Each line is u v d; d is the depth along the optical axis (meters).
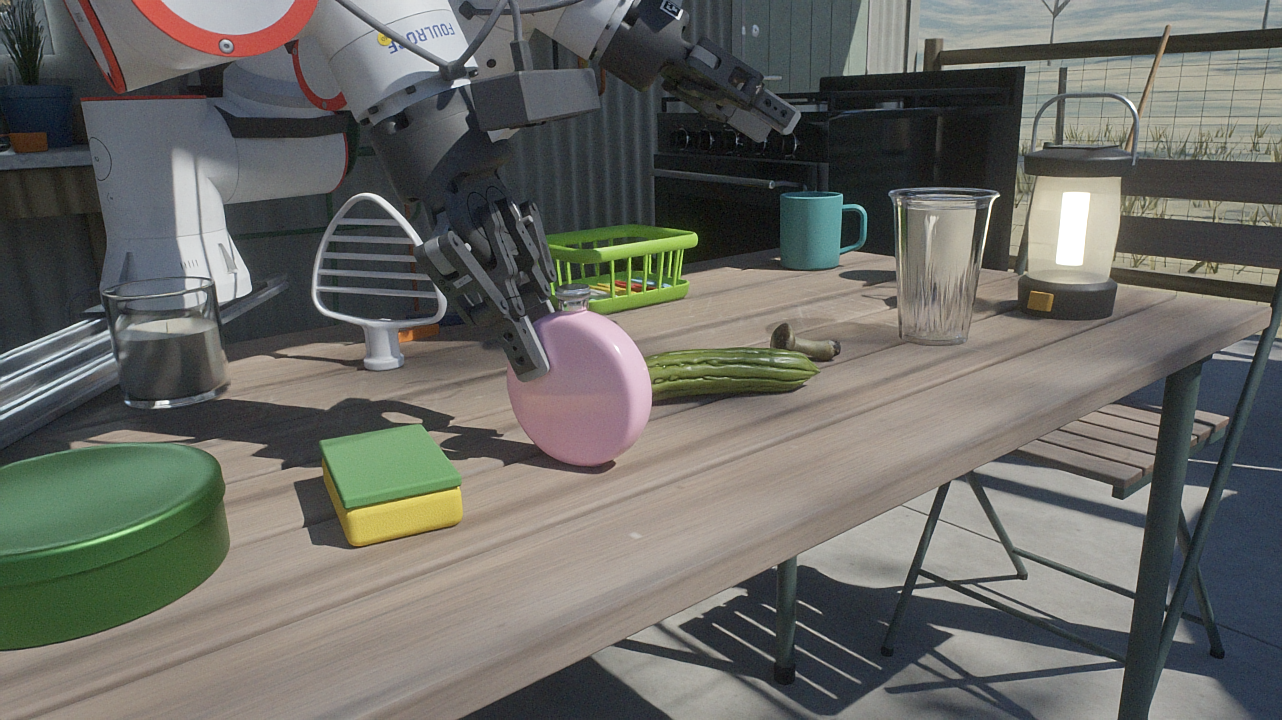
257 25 0.371
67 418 0.685
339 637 0.392
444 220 0.514
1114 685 1.491
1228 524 2.027
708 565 0.448
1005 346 0.810
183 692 0.357
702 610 1.743
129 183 0.905
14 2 2.255
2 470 0.468
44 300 2.376
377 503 0.469
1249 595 1.743
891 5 4.290
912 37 4.427
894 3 4.322
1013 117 2.325
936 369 0.748
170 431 0.651
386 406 0.693
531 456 0.594
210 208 0.956
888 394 0.689
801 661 1.577
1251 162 1.340
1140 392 2.921
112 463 0.477
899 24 4.358
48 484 0.452
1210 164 1.381
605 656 1.606
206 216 0.951
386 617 0.406
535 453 0.596
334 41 0.501
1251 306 0.932
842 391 0.699
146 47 0.414
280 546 0.475
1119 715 1.061
